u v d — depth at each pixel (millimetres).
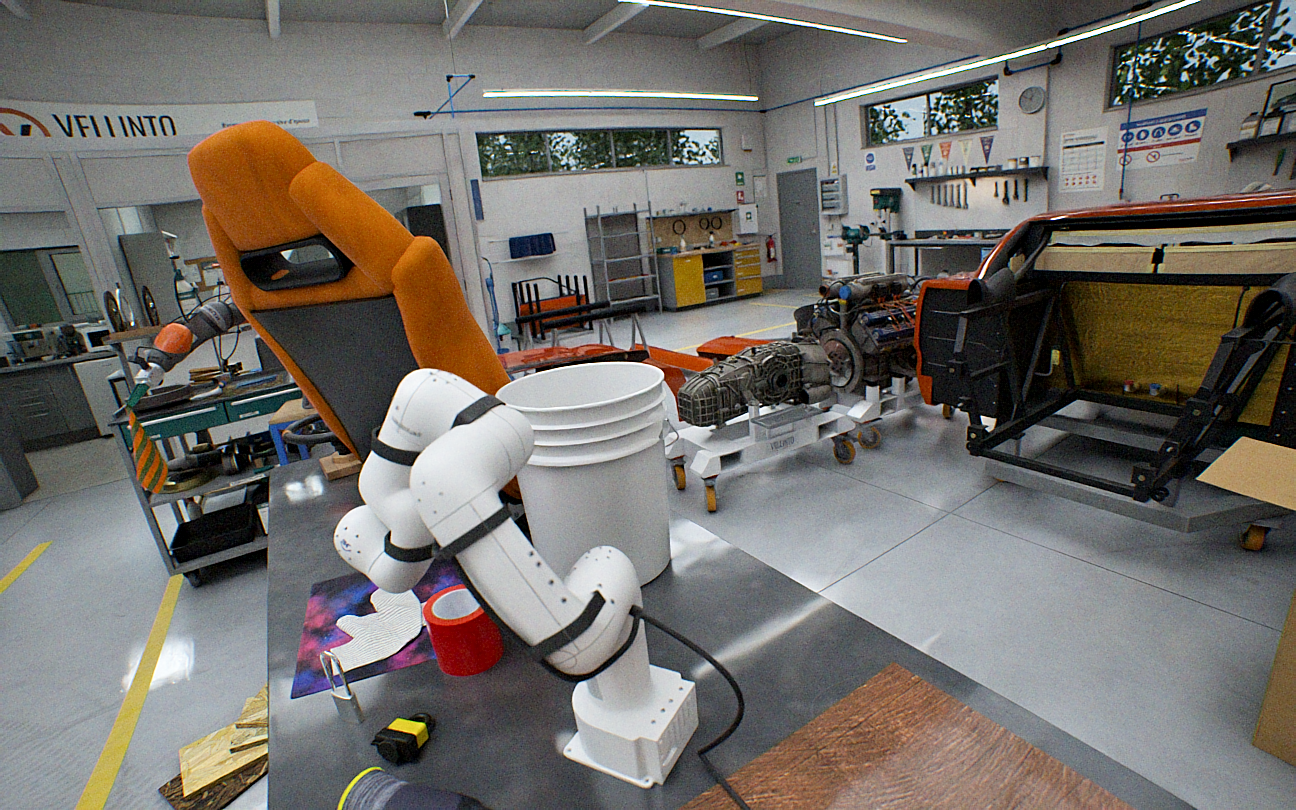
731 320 8213
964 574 2206
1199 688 1541
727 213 10285
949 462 3179
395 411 636
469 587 541
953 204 7720
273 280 1091
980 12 5452
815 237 10099
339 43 6719
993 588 2096
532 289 8743
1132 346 2582
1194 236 2223
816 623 929
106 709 1924
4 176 3713
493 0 6753
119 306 2470
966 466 3104
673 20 8256
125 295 2586
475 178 7950
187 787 1551
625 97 8867
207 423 2534
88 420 5721
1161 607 1858
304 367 1221
